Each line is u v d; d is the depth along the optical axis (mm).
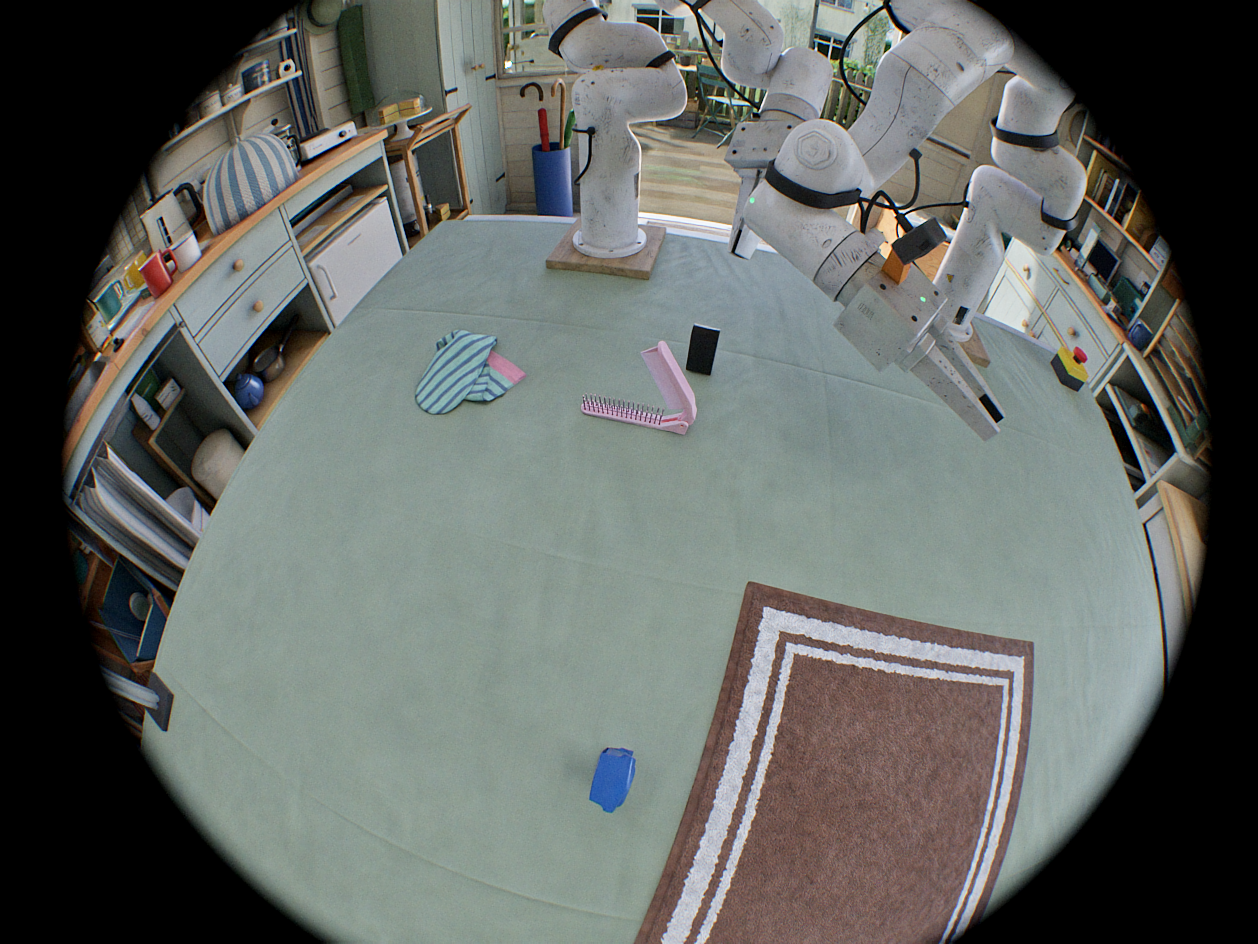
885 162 363
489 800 289
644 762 318
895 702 337
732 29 342
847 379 576
